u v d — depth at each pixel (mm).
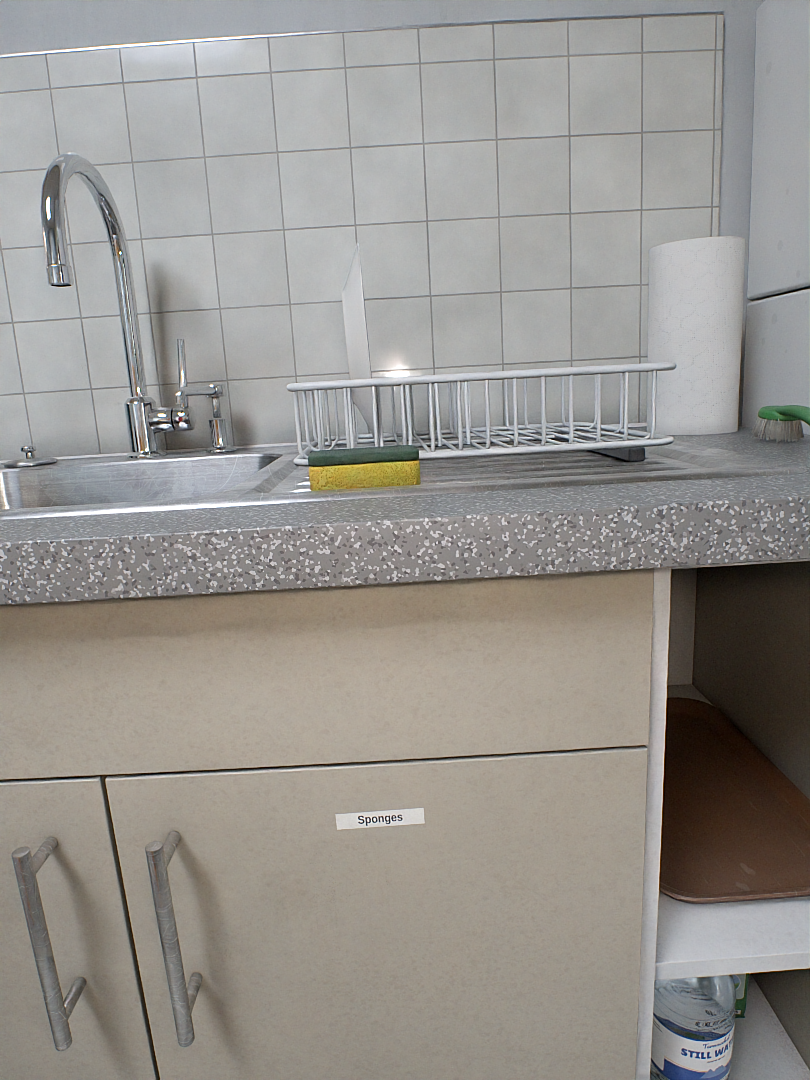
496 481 531
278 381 994
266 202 941
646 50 904
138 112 915
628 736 492
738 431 858
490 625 473
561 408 1006
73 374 989
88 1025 543
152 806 500
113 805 500
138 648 474
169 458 912
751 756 847
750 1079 791
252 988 537
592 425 853
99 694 481
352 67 906
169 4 894
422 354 988
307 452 712
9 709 483
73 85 906
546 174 937
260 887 516
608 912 524
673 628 1070
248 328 977
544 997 541
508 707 486
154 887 465
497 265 962
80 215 942
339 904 520
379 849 510
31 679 478
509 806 503
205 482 909
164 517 471
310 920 523
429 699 484
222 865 512
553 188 941
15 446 1010
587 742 493
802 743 787
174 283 963
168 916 472
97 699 482
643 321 981
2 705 482
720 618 979
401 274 964
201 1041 548
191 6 895
